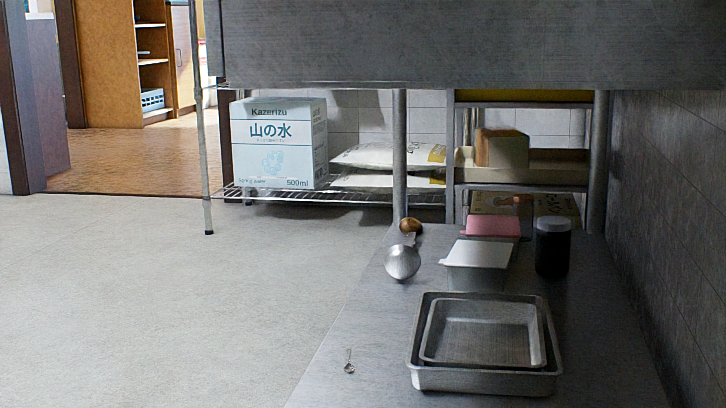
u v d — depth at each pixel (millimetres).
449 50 724
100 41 4971
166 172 3607
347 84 762
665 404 1020
